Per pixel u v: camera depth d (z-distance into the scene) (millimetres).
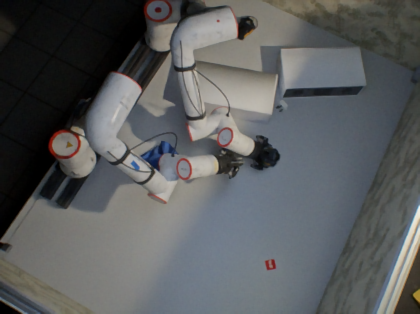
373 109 2115
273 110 2097
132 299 1814
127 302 1810
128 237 1892
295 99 2119
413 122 1852
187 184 1972
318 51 2071
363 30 2117
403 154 1756
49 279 1829
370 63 2192
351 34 2180
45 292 1609
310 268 1875
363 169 2019
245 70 2028
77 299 1808
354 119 2095
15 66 2989
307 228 1927
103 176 1972
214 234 1907
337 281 1745
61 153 1730
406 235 1216
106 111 1389
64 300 1676
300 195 1972
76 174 1889
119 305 1806
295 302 1830
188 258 1872
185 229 1910
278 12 2269
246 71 2027
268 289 1843
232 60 2174
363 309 1335
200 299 1823
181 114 2076
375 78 2167
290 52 2065
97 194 1946
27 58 3010
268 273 1863
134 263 1859
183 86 1708
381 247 1458
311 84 2016
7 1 3146
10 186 2732
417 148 1622
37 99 2919
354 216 1950
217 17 1594
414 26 1944
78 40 3066
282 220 1935
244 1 2283
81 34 3081
